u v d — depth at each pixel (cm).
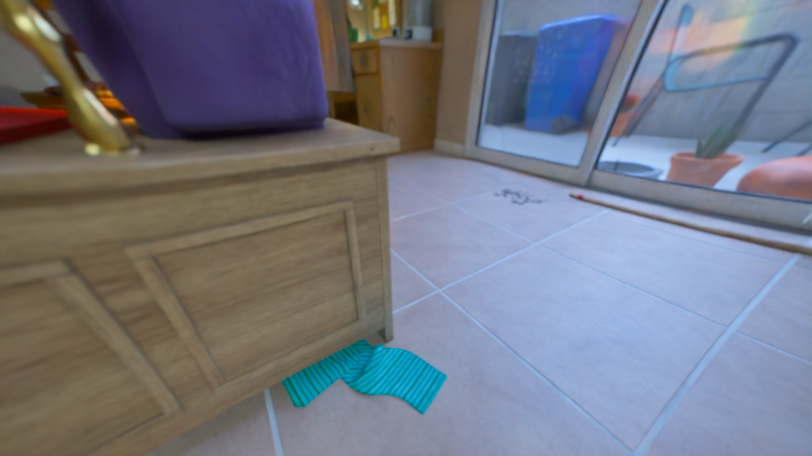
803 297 79.8
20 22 24.9
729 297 78.8
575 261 93.2
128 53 31.1
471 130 209.8
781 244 99.3
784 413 54.0
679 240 104.9
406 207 132.9
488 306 74.3
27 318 29.1
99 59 31.4
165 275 33.2
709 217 121.2
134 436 39.3
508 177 173.8
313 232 41.3
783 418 53.3
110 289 31.1
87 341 32.2
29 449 34.4
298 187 37.2
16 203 25.7
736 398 55.4
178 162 28.1
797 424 52.7
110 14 29.8
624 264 91.5
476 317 70.9
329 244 43.7
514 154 185.8
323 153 35.4
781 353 64.4
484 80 189.4
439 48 206.9
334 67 69.8
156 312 34.4
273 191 35.7
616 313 72.5
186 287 34.9
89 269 29.6
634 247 100.7
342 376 56.4
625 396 54.2
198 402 42.8
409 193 149.6
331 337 52.1
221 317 39.0
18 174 23.9
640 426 50.0
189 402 42.0
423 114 226.1
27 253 27.2
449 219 121.3
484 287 81.2
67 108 27.7
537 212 127.5
